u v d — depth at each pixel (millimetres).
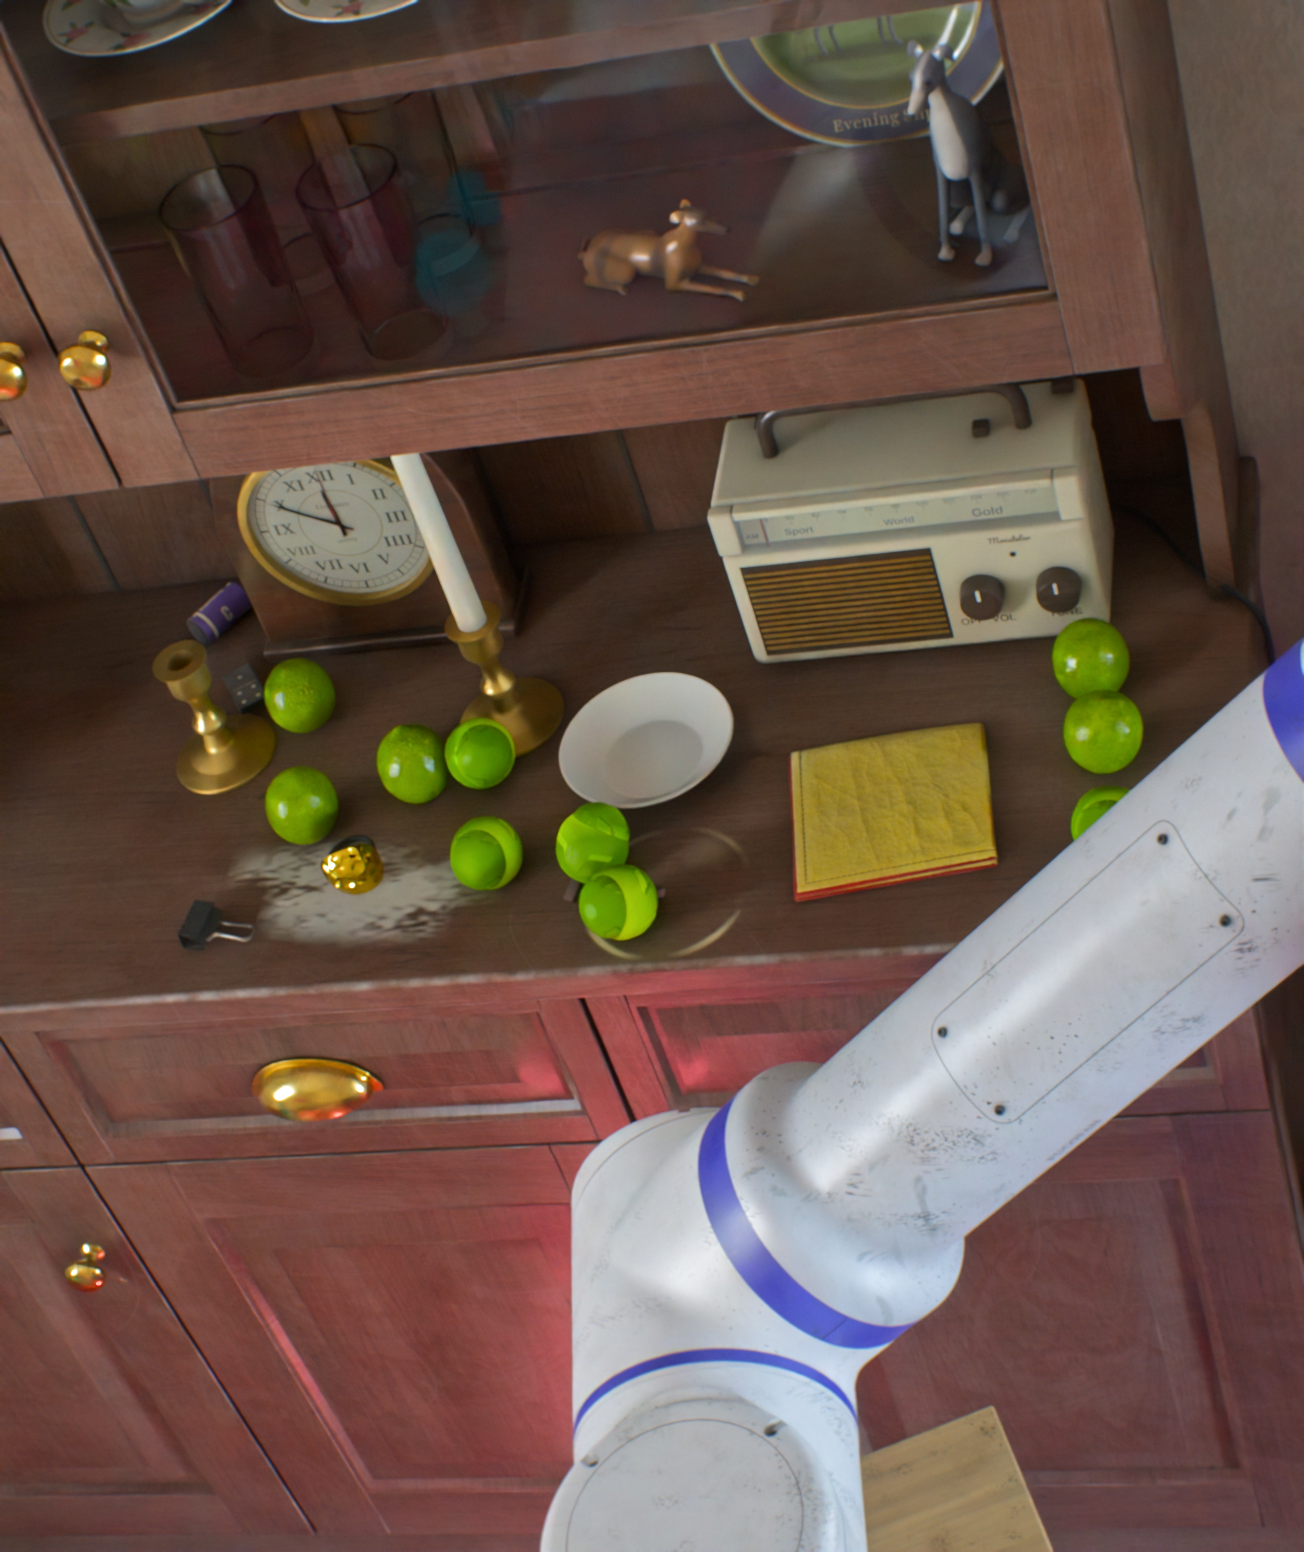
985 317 1778
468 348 1955
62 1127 2307
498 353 1942
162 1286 2452
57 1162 2343
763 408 1854
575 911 2080
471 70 1744
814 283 1900
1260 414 2220
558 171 2066
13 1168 2364
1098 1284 2256
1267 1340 2274
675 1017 2106
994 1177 1552
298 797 2158
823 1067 1624
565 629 2283
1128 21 1722
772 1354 1615
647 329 1916
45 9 1865
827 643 2157
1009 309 1771
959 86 1957
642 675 2224
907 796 2053
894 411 2112
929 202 1925
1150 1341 2301
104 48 1814
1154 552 2164
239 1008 2126
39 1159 2345
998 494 2050
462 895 2120
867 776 2076
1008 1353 2342
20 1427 2659
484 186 2079
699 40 1707
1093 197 1705
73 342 1898
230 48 1813
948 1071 1528
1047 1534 2542
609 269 1938
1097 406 2178
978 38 1935
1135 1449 2415
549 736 2204
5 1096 2288
